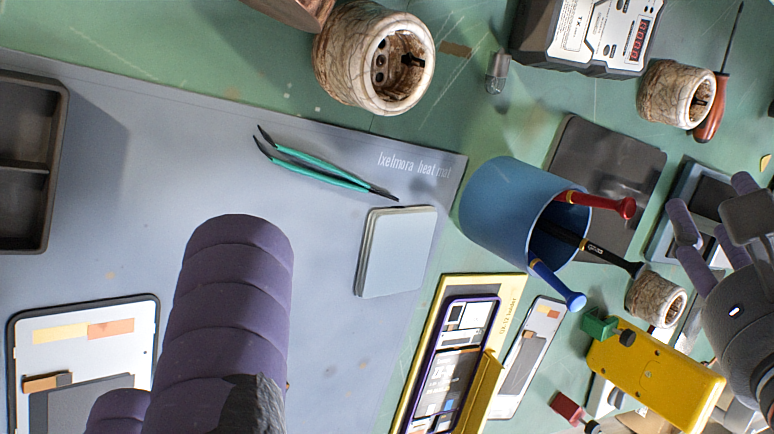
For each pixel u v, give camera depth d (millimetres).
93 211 300
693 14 576
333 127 369
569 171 536
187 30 297
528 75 465
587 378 744
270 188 358
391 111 335
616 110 558
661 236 687
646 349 652
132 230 316
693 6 571
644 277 716
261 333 64
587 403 764
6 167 257
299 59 341
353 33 316
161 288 339
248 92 329
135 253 322
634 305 716
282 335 66
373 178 404
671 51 577
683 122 550
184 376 58
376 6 331
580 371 724
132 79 288
